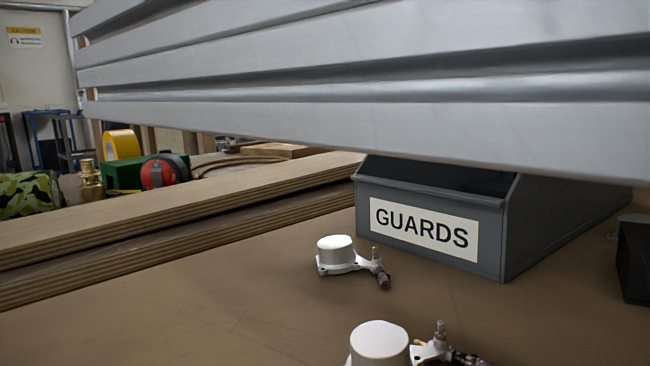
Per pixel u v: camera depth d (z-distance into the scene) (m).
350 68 0.087
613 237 0.352
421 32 0.064
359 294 0.286
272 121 0.098
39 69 5.561
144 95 0.181
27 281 0.337
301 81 0.100
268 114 0.098
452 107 0.062
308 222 0.440
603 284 0.285
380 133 0.073
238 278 0.319
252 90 0.117
